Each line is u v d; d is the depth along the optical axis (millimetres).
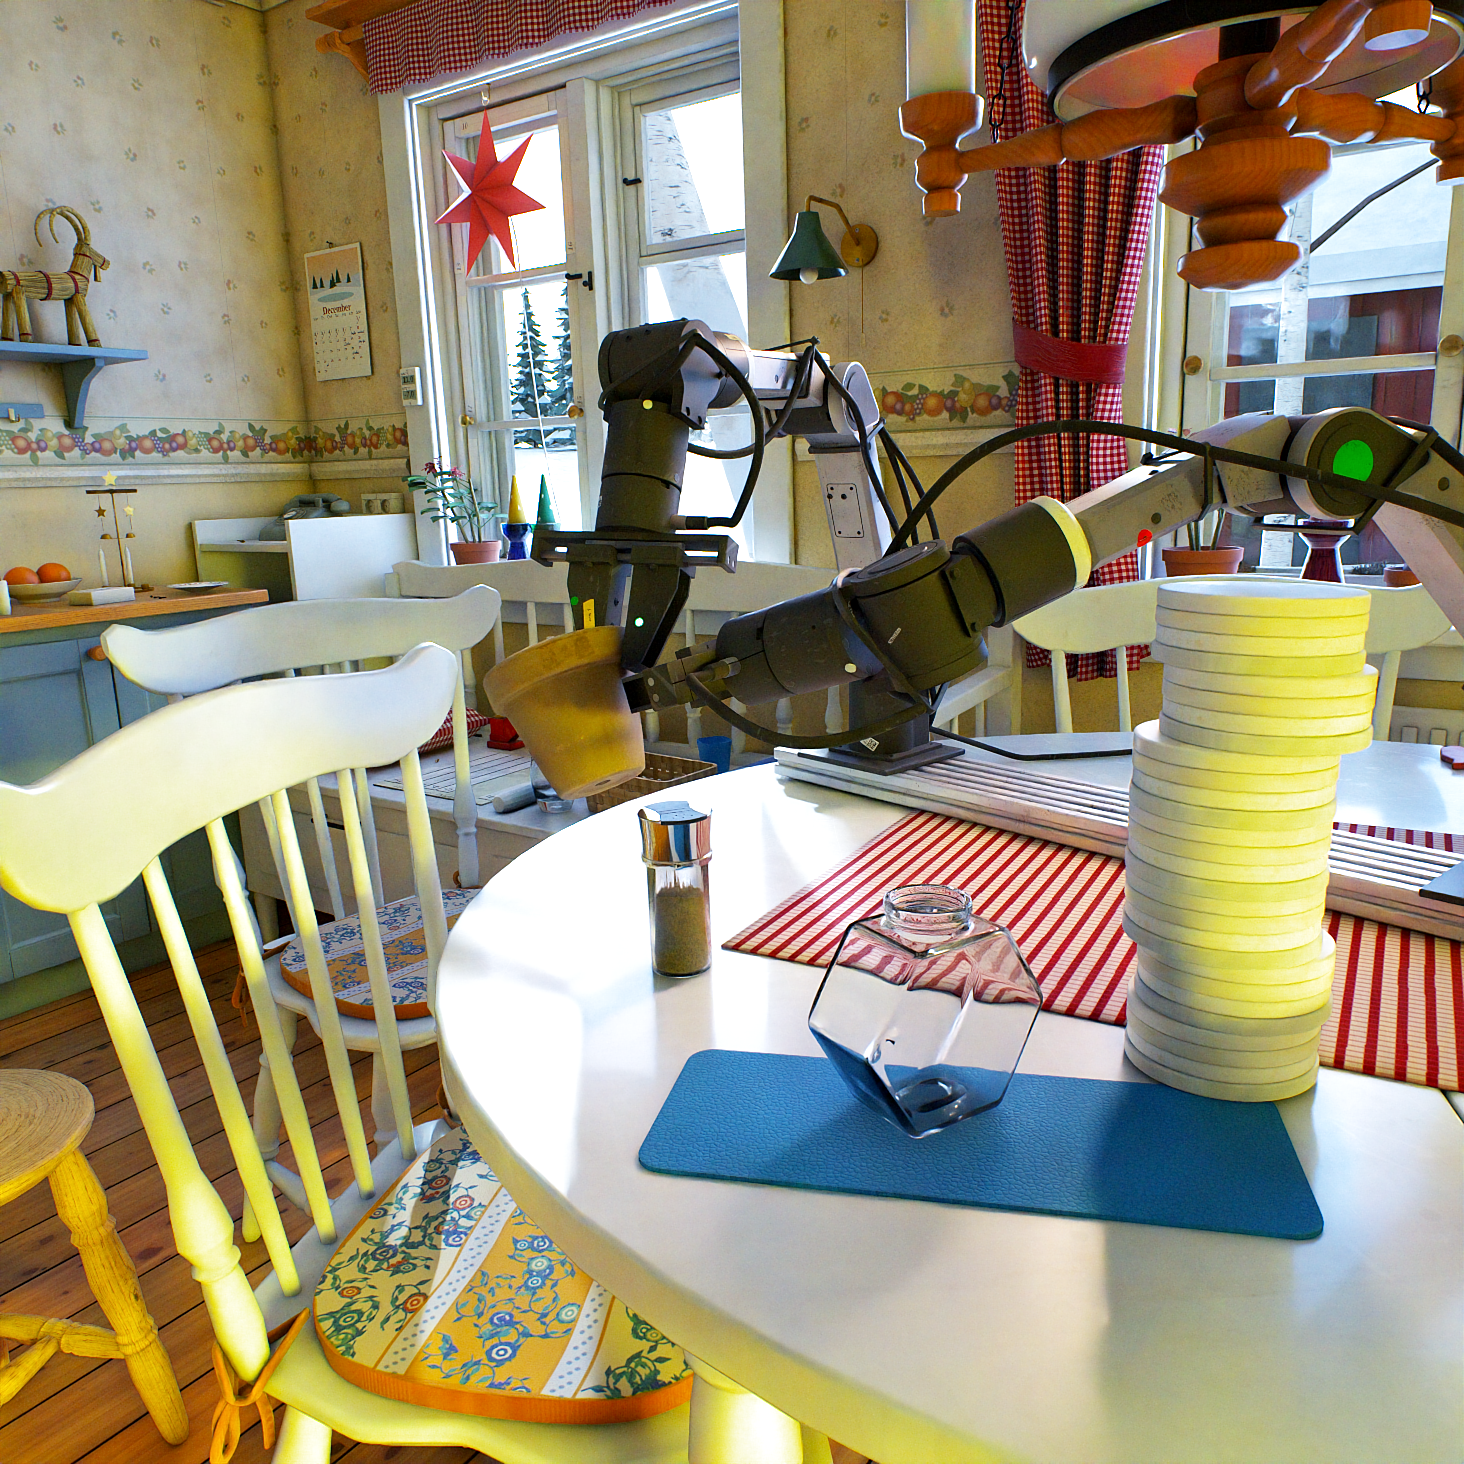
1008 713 2174
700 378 827
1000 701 2178
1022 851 1040
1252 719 573
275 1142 1701
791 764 1312
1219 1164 567
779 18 2308
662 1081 667
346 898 2581
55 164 2785
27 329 2628
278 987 1544
